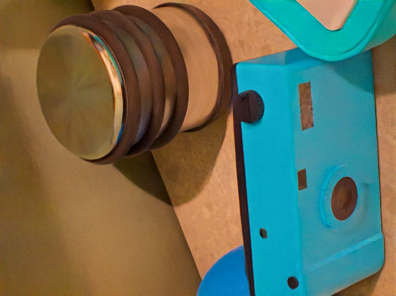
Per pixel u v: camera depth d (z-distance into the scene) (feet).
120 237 1.969
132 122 1.666
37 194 1.895
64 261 1.887
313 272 1.540
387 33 1.432
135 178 2.027
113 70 1.643
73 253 1.903
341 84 1.534
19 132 1.911
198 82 1.756
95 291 1.906
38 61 1.775
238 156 1.563
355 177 1.572
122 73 1.657
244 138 1.544
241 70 1.514
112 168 2.004
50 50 1.740
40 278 1.850
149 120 1.713
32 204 1.883
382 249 1.648
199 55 1.756
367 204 1.613
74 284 1.885
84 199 1.949
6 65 1.935
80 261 1.906
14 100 1.924
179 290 2.011
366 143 1.592
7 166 1.877
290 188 1.499
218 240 1.953
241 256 1.770
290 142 1.480
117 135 1.679
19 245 1.845
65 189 1.932
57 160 1.939
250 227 1.581
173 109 1.739
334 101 1.528
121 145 1.698
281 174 1.506
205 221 1.967
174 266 2.020
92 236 1.936
